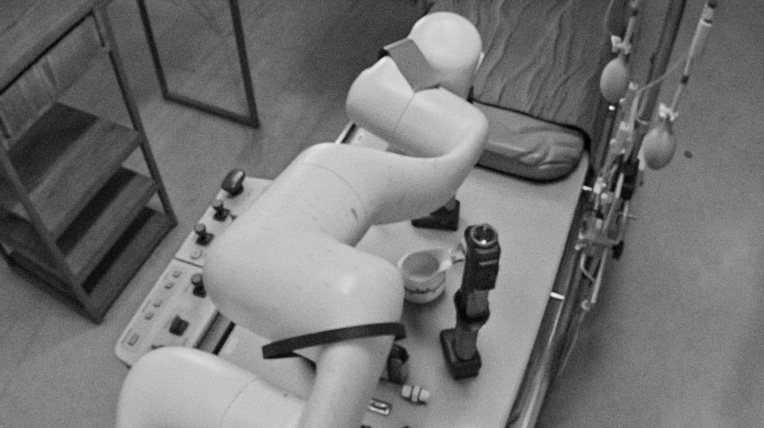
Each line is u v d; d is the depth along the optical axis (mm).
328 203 503
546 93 1429
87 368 1986
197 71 2889
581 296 2145
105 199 2089
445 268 1147
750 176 2478
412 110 636
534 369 1367
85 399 1917
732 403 1876
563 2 1665
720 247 2257
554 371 1980
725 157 2543
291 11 3164
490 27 1583
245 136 2619
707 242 2273
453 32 656
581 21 1610
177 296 1213
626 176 1107
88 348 2031
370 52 2940
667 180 2460
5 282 2189
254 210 487
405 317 1185
